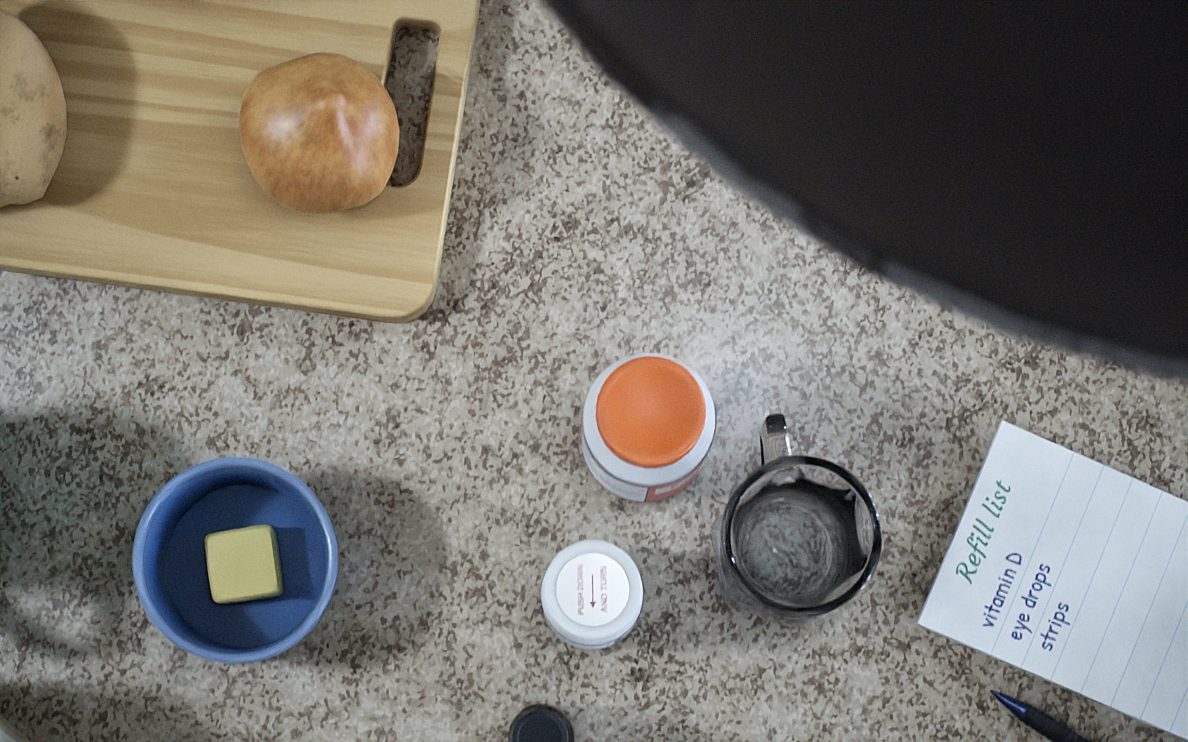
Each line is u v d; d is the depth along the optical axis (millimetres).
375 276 1084
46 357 1096
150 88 1097
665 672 1074
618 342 1098
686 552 1083
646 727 1070
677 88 296
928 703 1072
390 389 1094
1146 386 1095
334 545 1036
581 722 1070
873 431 1092
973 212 279
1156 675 1067
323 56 1052
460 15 1103
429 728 1070
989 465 1082
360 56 1100
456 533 1084
